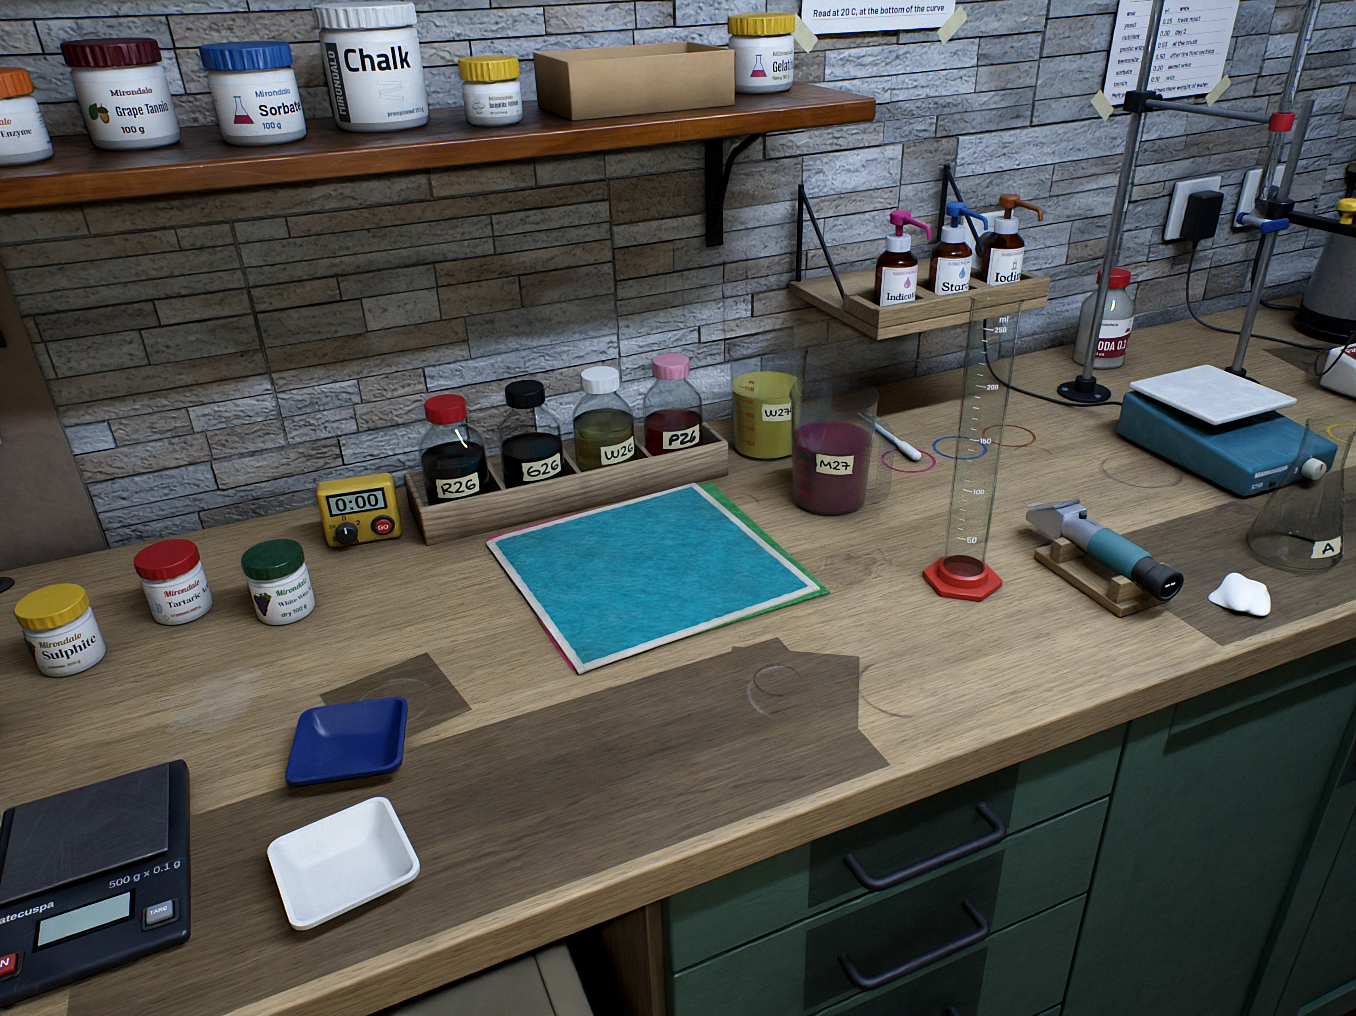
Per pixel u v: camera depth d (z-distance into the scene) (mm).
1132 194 1475
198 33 935
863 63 1216
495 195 1106
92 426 1045
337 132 918
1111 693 840
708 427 1209
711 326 1286
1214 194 1489
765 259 1278
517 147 894
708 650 904
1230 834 1076
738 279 1275
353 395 1142
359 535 1073
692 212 1211
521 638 928
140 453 1076
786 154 1224
